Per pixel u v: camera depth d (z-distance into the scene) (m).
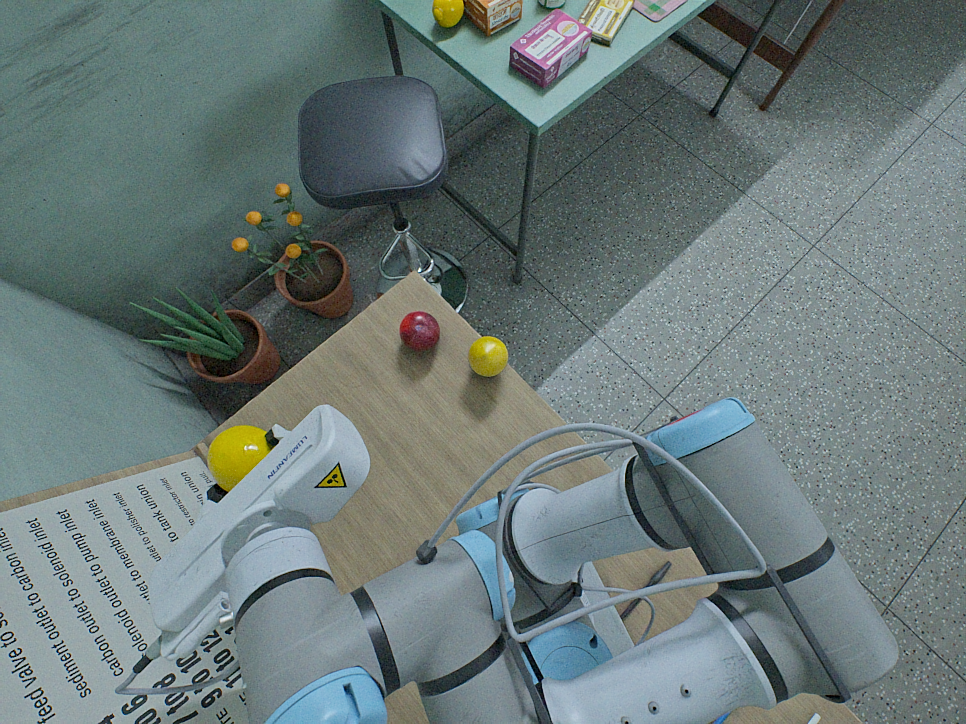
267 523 0.315
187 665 0.442
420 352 0.685
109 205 0.993
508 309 1.544
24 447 0.661
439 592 0.255
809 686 0.233
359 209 1.585
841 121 1.775
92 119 0.855
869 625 0.230
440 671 0.243
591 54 0.880
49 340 0.922
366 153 0.850
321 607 0.246
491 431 0.647
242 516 0.303
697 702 0.235
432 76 1.384
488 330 1.522
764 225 1.633
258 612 0.241
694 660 0.244
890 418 1.413
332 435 0.324
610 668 0.259
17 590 0.401
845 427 1.406
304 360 0.684
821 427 1.408
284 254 1.378
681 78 1.852
